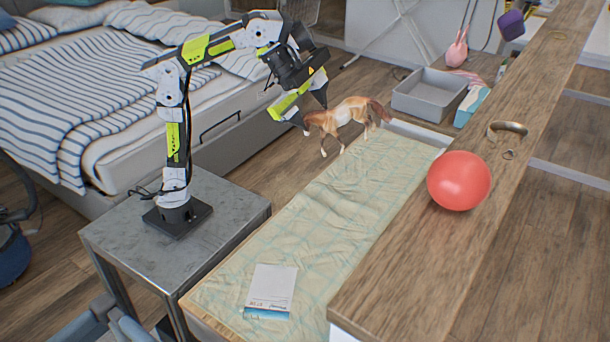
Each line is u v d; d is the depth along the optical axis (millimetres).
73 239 2088
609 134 2887
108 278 1223
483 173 566
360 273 526
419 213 613
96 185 1928
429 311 484
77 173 1818
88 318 910
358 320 474
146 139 1926
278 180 2466
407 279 520
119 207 1194
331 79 3542
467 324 1733
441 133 1459
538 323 1741
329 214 1153
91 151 1815
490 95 907
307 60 870
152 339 868
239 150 2440
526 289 1873
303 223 1133
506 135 781
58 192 2183
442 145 1489
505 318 1757
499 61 1904
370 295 501
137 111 2044
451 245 565
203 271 1050
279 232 1106
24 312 1765
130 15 2987
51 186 2202
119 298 1293
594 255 2033
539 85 945
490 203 632
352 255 1046
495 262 1992
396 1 3494
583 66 3773
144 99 2141
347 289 507
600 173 2542
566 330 1718
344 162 1354
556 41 1158
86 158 1809
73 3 2954
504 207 625
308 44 872
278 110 901
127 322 897
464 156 575
